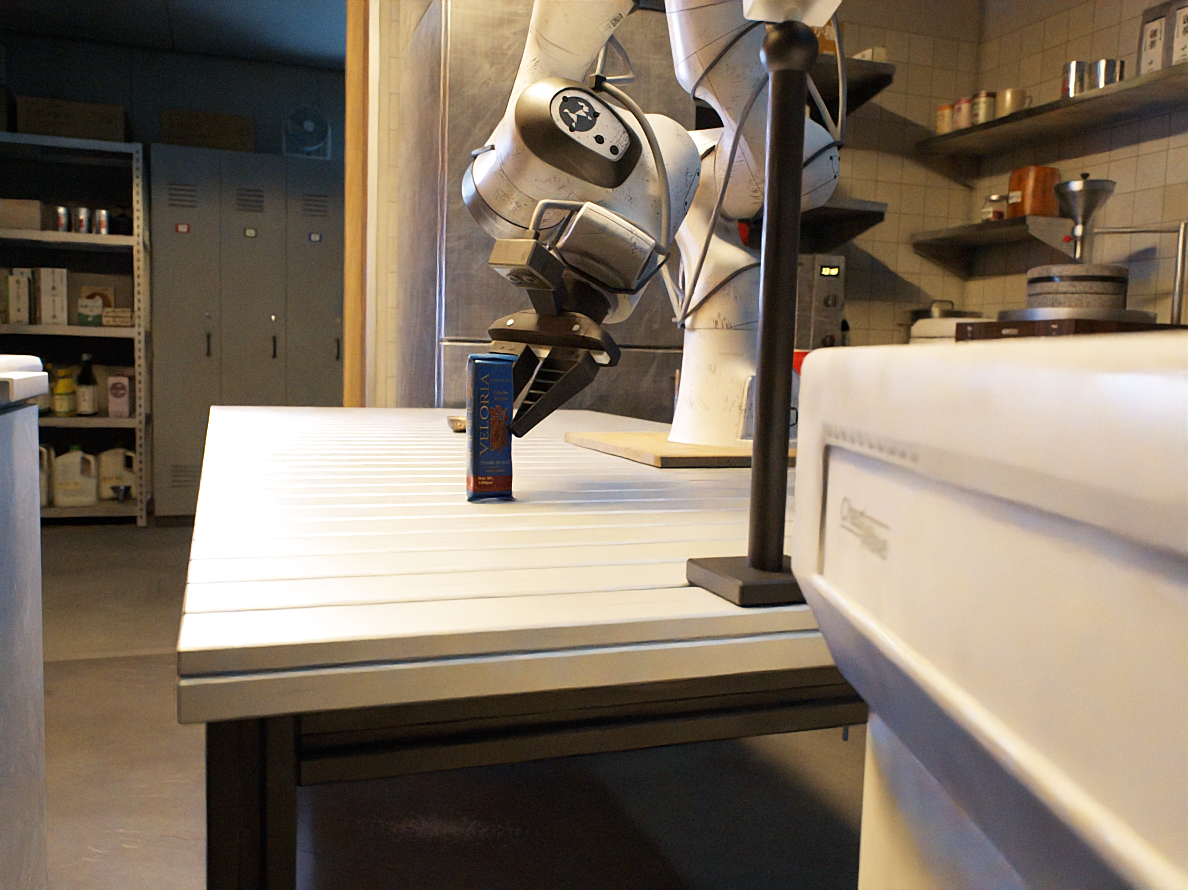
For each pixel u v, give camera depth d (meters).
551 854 1.778
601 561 0.571
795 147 0.482
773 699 0.493
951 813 0.302
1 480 1.098
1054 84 3.212
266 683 0.392
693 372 1.236
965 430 0.221
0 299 4.963
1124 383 0.158
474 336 2.331
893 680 0.277
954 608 0.233
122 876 1.660
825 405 0.339
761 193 1.183
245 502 0.749
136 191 4.703
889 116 3.428
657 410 2.505
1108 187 2.579
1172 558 0.150
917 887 0.328
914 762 0.334
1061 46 3.184
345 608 0.449
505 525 0.683
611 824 1.900
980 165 3.527
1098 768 0.169
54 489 4.754
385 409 2.049
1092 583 0.173
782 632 0.476
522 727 0.449
